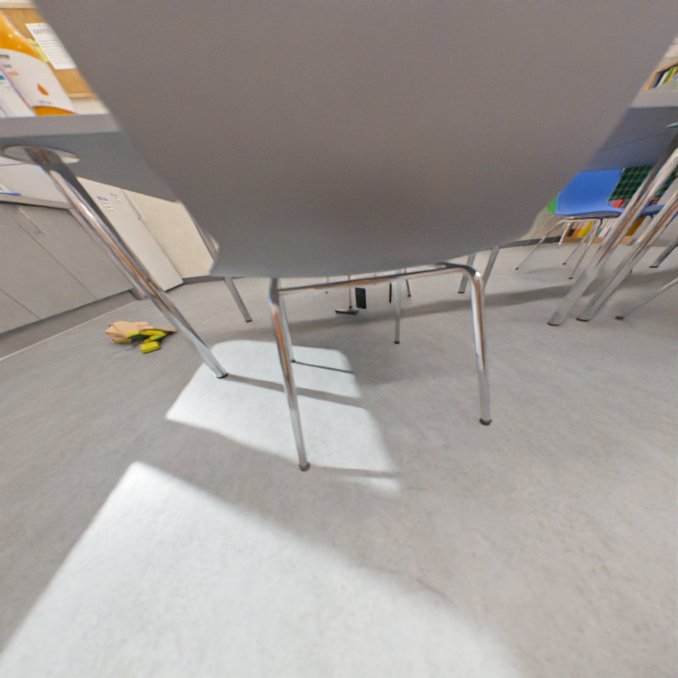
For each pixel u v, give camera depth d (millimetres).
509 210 228
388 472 422
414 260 264
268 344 967
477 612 264
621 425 468
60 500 428
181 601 293
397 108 139
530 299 1183
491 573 291
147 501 412
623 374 606
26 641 274
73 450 535
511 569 293
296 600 285
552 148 186
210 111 131
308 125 139
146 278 504
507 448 444
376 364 754
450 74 133
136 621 280
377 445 476
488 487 384
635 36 148
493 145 168
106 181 534
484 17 120
